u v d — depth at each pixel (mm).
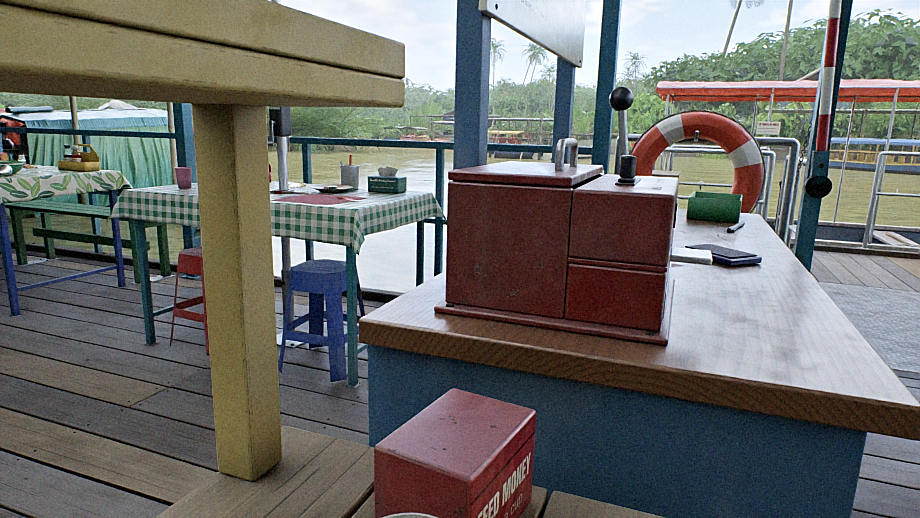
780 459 526
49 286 3698
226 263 409
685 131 2675
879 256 5263
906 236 6640
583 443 593
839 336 621
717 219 1413
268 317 438
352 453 486
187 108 3770
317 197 2483
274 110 2606
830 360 553
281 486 440
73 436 1961
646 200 573
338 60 299
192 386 2349
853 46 43020
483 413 403
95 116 10115
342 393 2325
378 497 364
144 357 2629
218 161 394
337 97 302
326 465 468
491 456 351
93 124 9858
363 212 2232
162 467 1797
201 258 2627
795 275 888
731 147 2621
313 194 2599
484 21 793
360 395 2312
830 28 2356
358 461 475
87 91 254
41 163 9094
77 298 3463
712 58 46263
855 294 3968
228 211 399
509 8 851
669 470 565
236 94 248
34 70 163
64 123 9414
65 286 3706
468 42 800
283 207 2301
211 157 396
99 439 1947
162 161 11150
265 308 434
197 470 1786
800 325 654
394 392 666
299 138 3560
